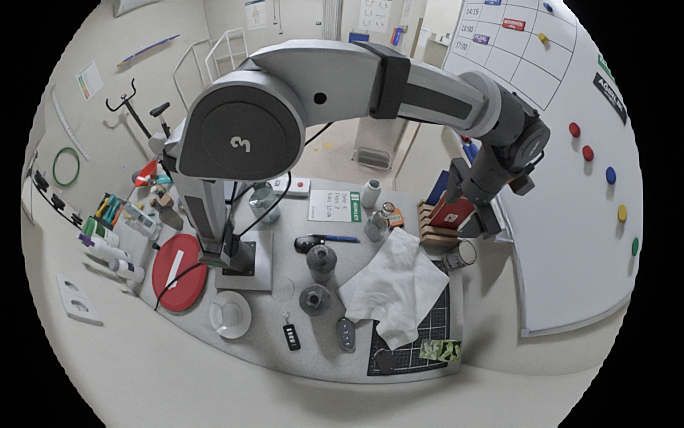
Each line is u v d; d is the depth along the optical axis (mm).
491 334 268
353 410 160
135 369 66
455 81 70
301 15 1510
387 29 1563
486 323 303
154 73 1086
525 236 250
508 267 293
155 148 1406
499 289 303
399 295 319
